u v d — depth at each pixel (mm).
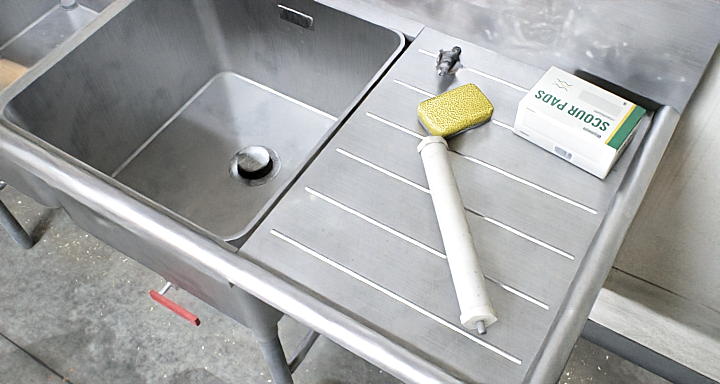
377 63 1309
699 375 1633
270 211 1006
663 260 1410
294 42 1405
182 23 1443
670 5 938
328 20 1297
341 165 1040
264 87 1589
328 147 1063
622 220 938
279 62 1487
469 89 1081
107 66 1308
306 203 1000
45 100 1213
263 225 979
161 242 982
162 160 1469
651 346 1666
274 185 1418
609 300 1621
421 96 1121
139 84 1406
